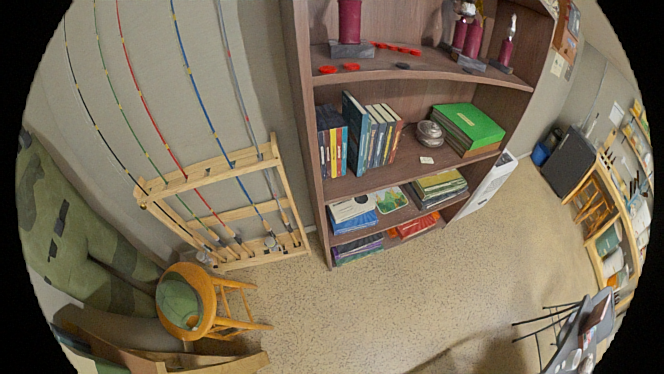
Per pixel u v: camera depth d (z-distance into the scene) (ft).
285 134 2.343
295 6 0.600
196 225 2.918
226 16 1.112
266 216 3.524
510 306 2.772
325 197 1.852
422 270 3.728
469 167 3.097
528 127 4.259
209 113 1.776
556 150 4.257
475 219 4.417
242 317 3.117
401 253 4.017
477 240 4.031
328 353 2.738
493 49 1.751
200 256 2.712
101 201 1.568
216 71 1.479
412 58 1.239
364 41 1.175
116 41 0.636
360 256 3.517
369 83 2.009
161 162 1.920
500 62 1.507
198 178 1.934
